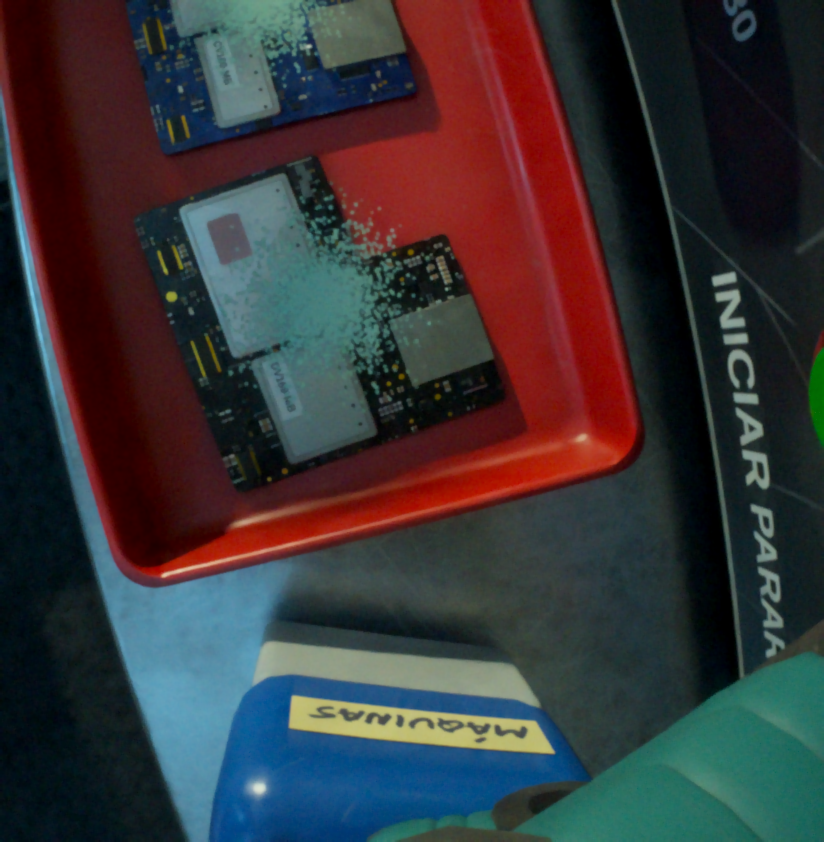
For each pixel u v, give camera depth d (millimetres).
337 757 94
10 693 981
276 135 146
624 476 162
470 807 90
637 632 166
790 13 85
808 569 115
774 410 117
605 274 136
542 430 157
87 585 982
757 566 132
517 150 150
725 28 100
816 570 112
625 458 139
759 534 129
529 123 144
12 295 940
